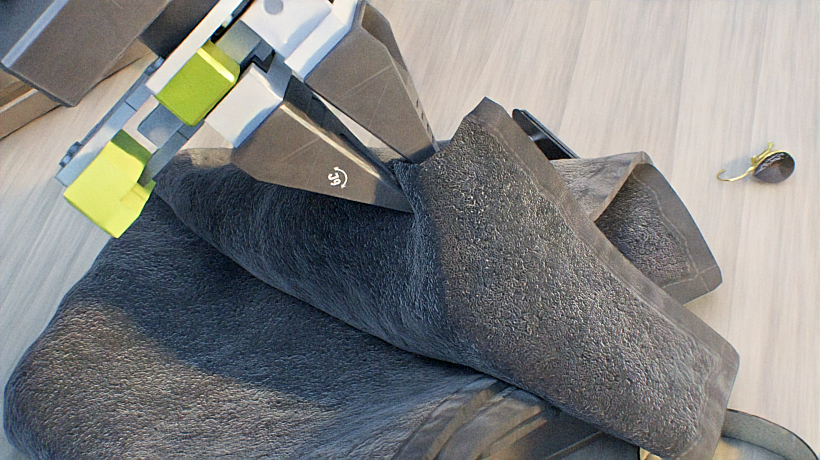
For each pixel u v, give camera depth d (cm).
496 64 74.7
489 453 50.9
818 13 75.9
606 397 51.2
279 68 51.8
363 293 54.6
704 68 73.3
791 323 60.8
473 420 51.3
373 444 51.3
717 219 65.5
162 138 51.1
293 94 50.8
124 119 50.9
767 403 57.9
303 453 53.0
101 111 74.2
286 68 52.3
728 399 54.1
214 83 48.9
